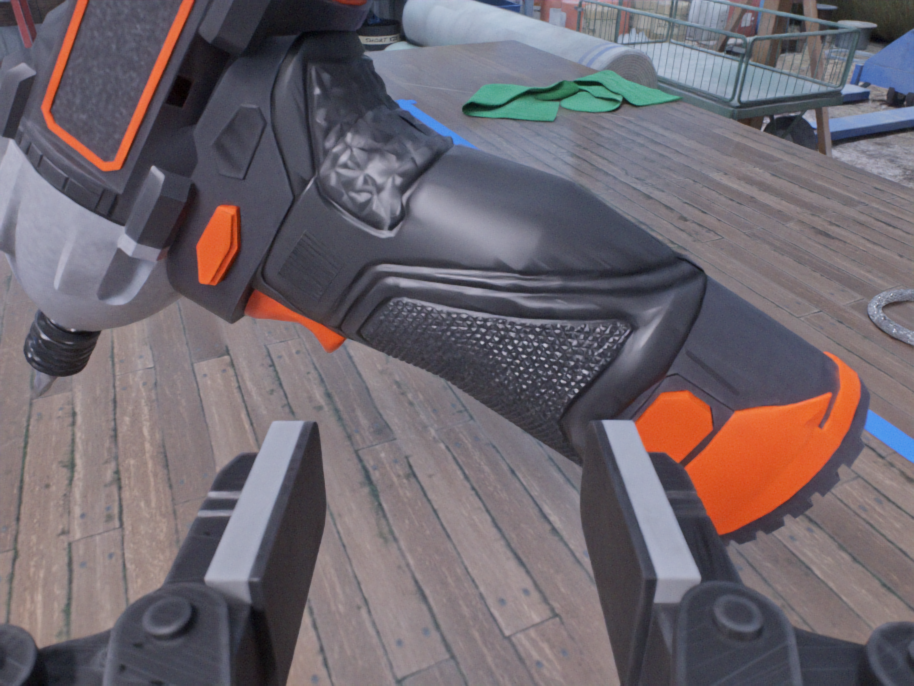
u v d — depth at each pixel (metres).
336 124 0.141
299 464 0.099
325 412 0.318
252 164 0.145
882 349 0.364
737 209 0.521
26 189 0.151
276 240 0.151
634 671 0.087
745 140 0.664
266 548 0.083
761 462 0.142
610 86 0.795
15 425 0.308
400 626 0.226
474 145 0.643
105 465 0.287
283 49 0.136
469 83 0.845
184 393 0.329
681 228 0.491
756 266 0.442
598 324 0.140
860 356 0.358
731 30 3.355
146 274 0.167
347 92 0.142
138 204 0.147
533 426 0.159
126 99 0.137
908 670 0.067
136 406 0.320
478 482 0.281
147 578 0.241
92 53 0.134
